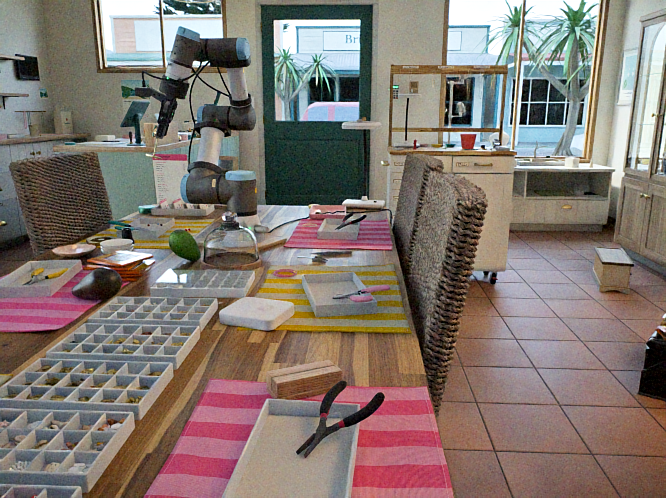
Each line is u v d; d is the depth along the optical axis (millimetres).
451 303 972
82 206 1883
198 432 691
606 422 2108
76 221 1828
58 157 1775
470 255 958
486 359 2638
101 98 5861
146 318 1025
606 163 5745
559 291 3637
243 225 1629
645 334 2941
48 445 636
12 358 905
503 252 3636
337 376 796
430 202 1320
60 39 5739
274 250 1608
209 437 683
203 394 789
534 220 5400
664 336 2267
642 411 2186
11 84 5194
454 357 2659
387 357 915
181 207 2214
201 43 1569
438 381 1009
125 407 722
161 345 906
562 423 2100
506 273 4036
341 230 1855
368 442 678
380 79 5666
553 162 5443
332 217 2053
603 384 2402
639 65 4300
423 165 1571
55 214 1700
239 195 1608
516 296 3536
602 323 3092
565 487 1743
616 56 5495
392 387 812
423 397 782
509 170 3508
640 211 4232
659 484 1759
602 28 5433
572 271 4093
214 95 5791
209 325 1047
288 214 2163
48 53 5779
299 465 627
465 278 967
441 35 5535
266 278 1334
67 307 1132
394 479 610
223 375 850
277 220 2045
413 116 5735
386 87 5681
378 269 1412
